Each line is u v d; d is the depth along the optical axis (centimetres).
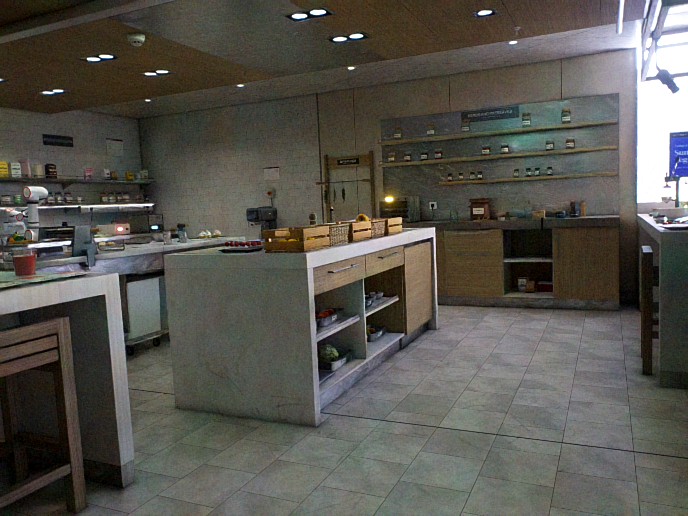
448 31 445.6
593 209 600.8
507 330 496.6
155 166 843.9
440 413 310.9
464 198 656.5
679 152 537.9
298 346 298.6
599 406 310.1
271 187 764.3
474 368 390.2
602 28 495.7
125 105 741.4
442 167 663.2
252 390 314.2
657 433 272.2
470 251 603.3
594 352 415.3
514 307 597.0
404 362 412.9
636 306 573.2
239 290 310.5
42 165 703.6
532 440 271.0
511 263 641.4
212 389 326.0
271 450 273.7
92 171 746.0
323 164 728.2
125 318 451.3
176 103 744.3
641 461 244.8
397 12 395.2
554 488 225.8
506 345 446.6
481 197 648.2
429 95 661.5
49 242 391.3
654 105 565.6
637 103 571.0
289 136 744.4
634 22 482.5
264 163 764.8
